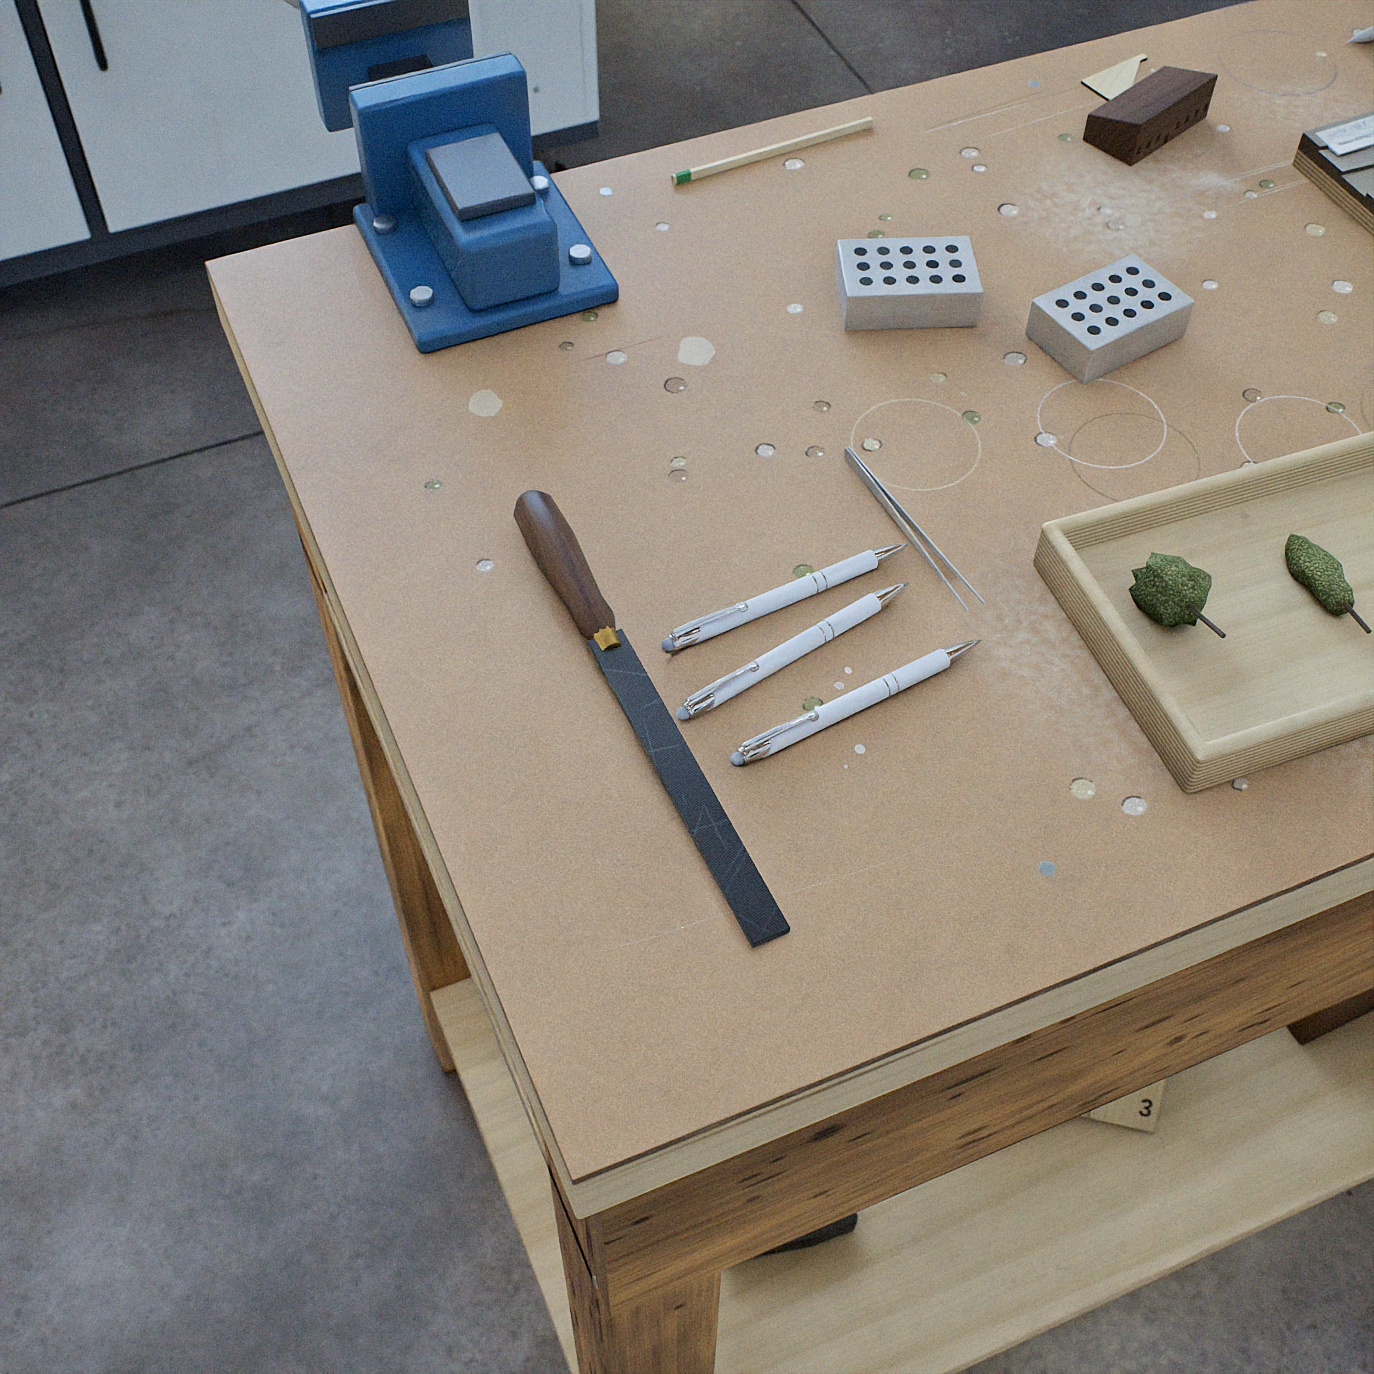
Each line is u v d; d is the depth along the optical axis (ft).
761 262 3.229
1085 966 2.315
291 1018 5.488
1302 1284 4.983
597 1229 2.356
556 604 2.703
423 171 3.070
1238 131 3.504
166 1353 4.840
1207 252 3.259
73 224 7.050
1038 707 2.585
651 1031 2.251
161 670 6.358
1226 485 2.751
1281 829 2.453
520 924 2.348
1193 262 3.240
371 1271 4.990
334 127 3.450
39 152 6.753
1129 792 2.490
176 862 5.845
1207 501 2.767
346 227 3.285
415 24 3.337
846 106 3.545
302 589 6.607
